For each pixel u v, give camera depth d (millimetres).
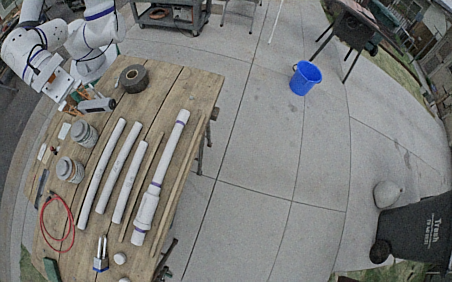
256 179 1239
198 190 1182
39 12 263
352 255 980
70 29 533
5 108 1295
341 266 946
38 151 724
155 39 1777
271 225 1108
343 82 1726
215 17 2029
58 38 308
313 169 1293
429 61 2498
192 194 1167
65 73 296
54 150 705
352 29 1230
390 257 904
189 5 1512
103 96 511
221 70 1623
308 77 1555
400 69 2339
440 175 1333
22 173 1030
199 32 1764
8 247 609
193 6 1402
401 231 735
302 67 1498
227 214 1128
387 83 1955
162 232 410
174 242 977
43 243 317
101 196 406
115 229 396
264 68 1682
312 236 1073
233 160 1285
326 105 1569
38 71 210
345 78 1675
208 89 598
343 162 1334
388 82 1976
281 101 1531
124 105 553
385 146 1446
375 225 1084
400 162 1378
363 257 958
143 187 454
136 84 536
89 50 675
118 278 332
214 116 606
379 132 1520
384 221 1005
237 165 1272
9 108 1303
